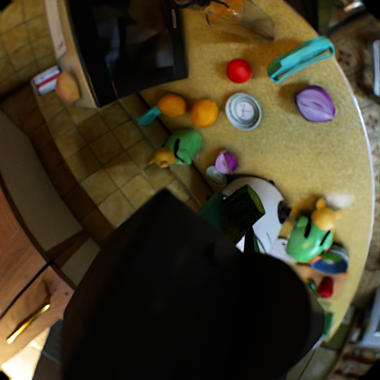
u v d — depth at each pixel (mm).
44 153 383
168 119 547
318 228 274
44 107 378
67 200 417
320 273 393
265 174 398
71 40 123
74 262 218
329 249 290
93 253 350
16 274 105
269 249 329
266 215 333
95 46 148
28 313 95
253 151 381
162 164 426
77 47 132
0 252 96
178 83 390
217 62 267
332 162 223
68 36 118
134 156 552
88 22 106
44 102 376
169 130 592
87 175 461
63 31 114
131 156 546
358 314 769
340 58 316
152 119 529
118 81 224
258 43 177
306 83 173
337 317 425
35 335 84
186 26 226
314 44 73
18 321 75
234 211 96
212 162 539
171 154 444
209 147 498
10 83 228
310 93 155
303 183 315
